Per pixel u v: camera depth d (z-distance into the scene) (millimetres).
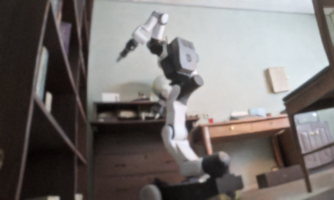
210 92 3503
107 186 2032
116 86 3011
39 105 598
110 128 2221
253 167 3141
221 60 3849
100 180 2035
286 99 1311
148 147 2397
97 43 3191
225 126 2771
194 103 3325
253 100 3695
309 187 1097
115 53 3232
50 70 1032
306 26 4956
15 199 411
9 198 408
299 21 4954
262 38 4384
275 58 4265
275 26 4645
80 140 1835
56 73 1063
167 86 3027
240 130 2812
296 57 4451
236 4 4404
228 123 2774
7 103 488
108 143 2251
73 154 1120
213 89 3546
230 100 3556
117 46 3295
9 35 564
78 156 1407
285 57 4358
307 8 5011
